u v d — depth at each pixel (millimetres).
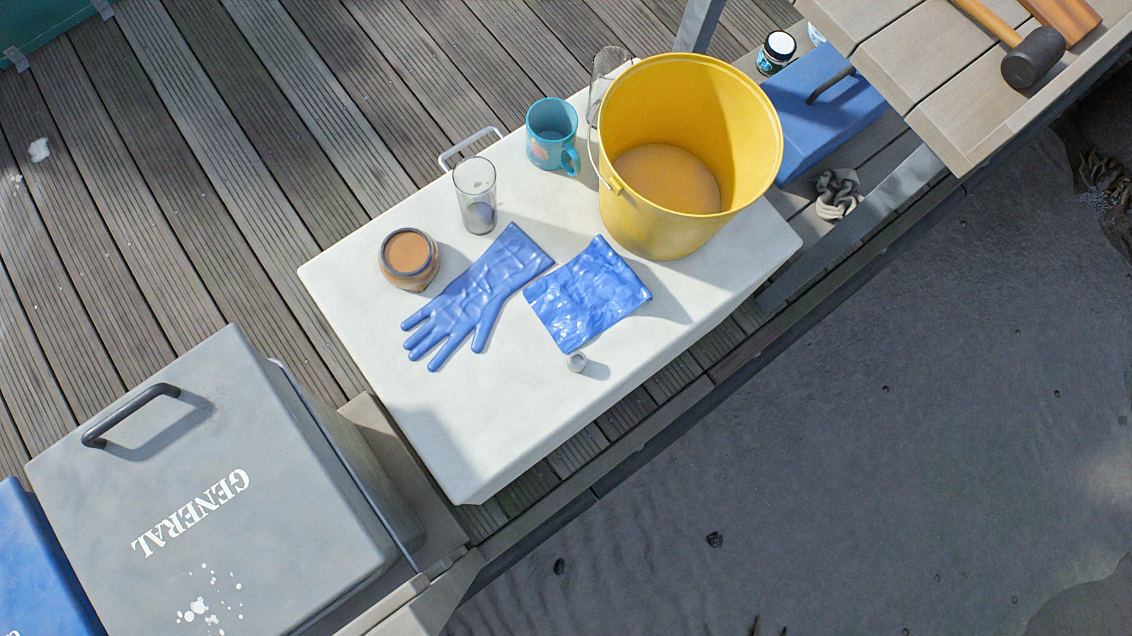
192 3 1885
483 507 1521
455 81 1845
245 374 864
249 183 1723
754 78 1591
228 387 857
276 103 1797
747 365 1717
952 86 907
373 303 1099
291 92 1810
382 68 1846
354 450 1221
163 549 793
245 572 792
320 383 1582
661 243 1045
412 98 1822
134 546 791
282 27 1872
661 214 925
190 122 1768
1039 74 866
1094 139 3032
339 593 794
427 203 1156
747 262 1156
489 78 1853
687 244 1049
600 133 929
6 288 1603
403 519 1225
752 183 1018
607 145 1075
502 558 1550
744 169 1060
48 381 1542
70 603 766
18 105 1761
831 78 1380
